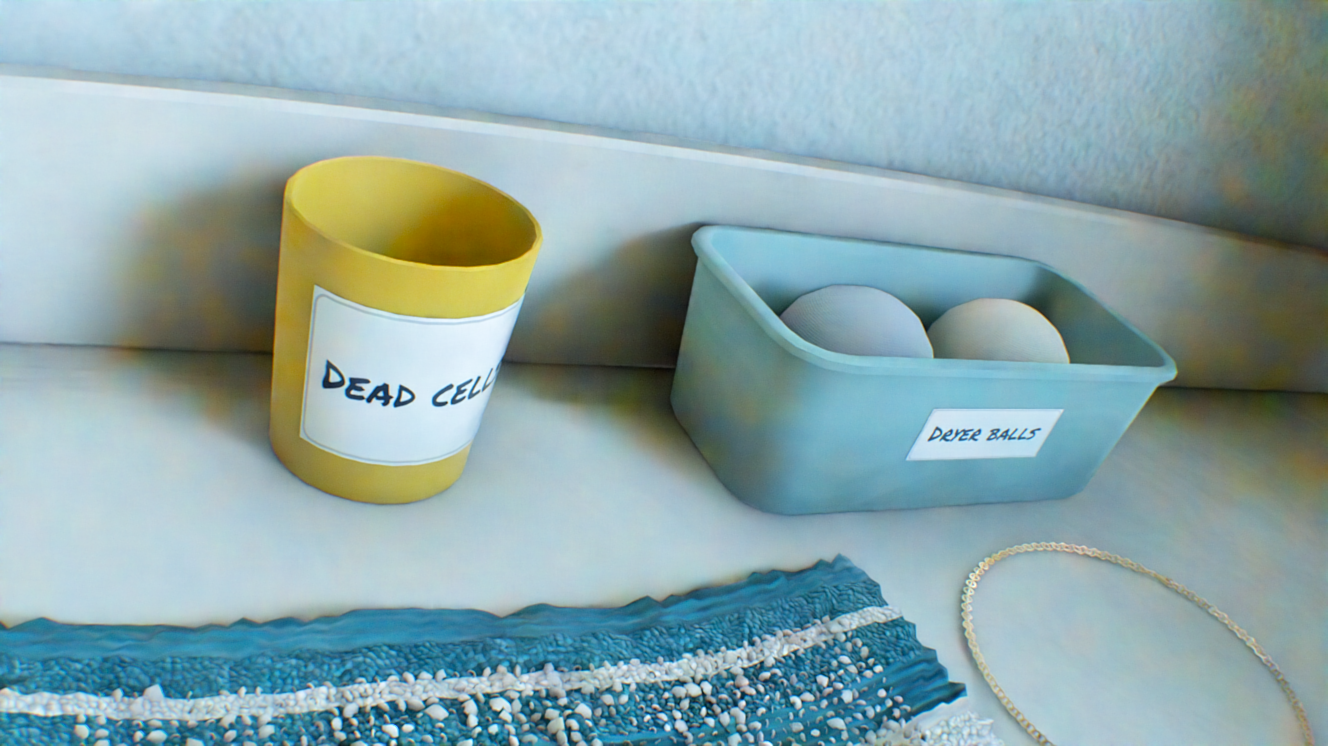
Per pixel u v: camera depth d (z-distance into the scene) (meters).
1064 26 0.504
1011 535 0.464
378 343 0.331
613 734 0.307
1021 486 0.478
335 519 0.355
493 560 0.361
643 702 0.320
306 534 0.345
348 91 0.397
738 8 0.438
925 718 0.343
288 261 0.334
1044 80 0.517
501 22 0.405
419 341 0.332
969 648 0.390
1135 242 0.574
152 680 0.273
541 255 0.443
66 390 0.367
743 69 0.455
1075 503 0.503
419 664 0.305
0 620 0.276
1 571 0.291
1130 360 0.497
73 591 0.294
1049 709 0.372
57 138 0.345
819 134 0.486
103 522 0.320
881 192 0.491
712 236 0.446
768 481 0.416
